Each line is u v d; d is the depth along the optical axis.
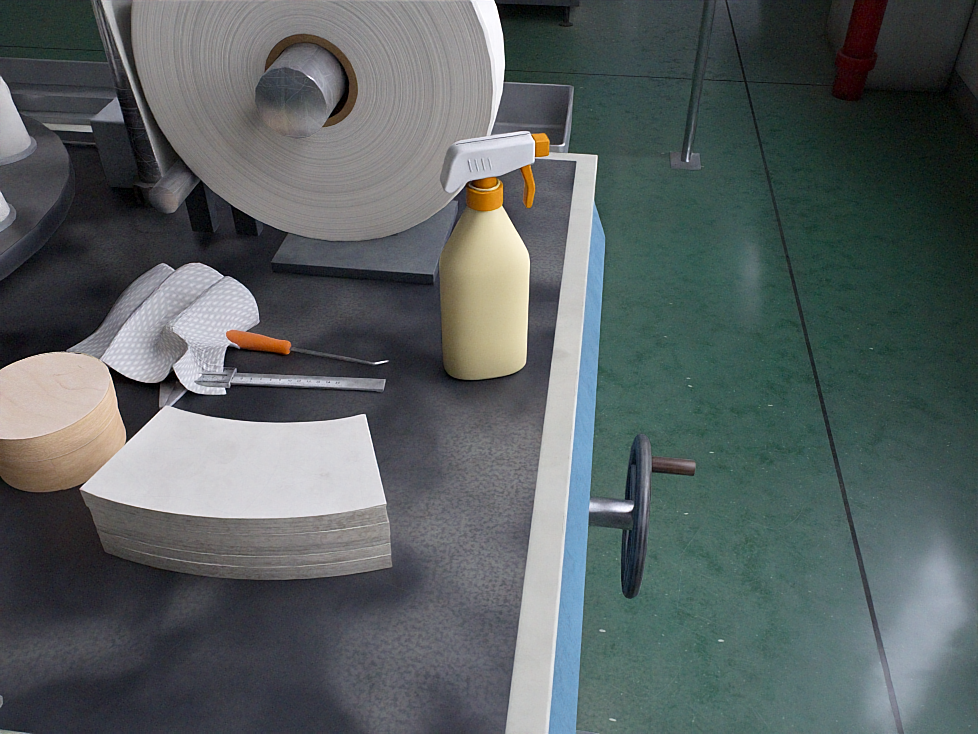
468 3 0.787
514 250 0.832
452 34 0.806
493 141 0.777
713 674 1.525
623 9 4.310
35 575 0.725
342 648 0.671
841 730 1.445
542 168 1.286
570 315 1.007
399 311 1.011
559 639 0.748
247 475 0.708
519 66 3.731
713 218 2.737
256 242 1.130
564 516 0.775
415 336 0.974
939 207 2.784
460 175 0.780
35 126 1.125
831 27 3.905
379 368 0.931
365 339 0.971
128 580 0.721
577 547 0.847
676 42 3.949
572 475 0.894
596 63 3.755
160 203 0.914
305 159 0.908
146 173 1.182
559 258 1.097
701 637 1.582
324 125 0.879
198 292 0.966
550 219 1.172
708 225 2.704
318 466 0.716
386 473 0.813
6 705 0.636
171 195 0.906
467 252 0.822
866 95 3.477
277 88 0.795
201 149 0.918
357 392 0.902
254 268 1.082
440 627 0.685
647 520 1.183
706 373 2.155
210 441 0.739
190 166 0.932
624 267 2.523
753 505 1.824
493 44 0.822
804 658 1.548
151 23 0.840
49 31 4.096
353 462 0.718
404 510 0.778
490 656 0.666
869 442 1.966
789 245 2.612
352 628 0.685
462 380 0.916
